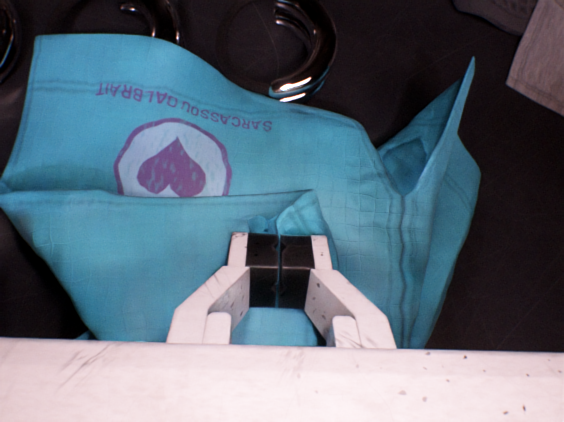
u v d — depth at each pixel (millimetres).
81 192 117
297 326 116
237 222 130
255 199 133
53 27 146
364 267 133
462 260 181
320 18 159
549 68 215
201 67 150
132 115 135
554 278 190
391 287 132
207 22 175
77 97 138
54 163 135
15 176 134
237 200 132
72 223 114
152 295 113
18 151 137
